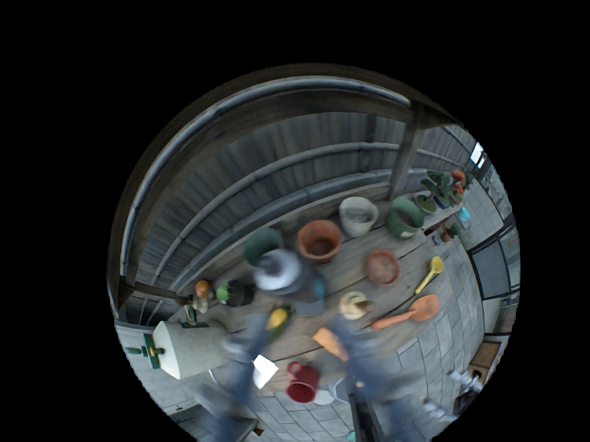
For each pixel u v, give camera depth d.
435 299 0.290
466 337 0.658
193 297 0.433
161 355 0.079
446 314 0.890
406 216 0.349
